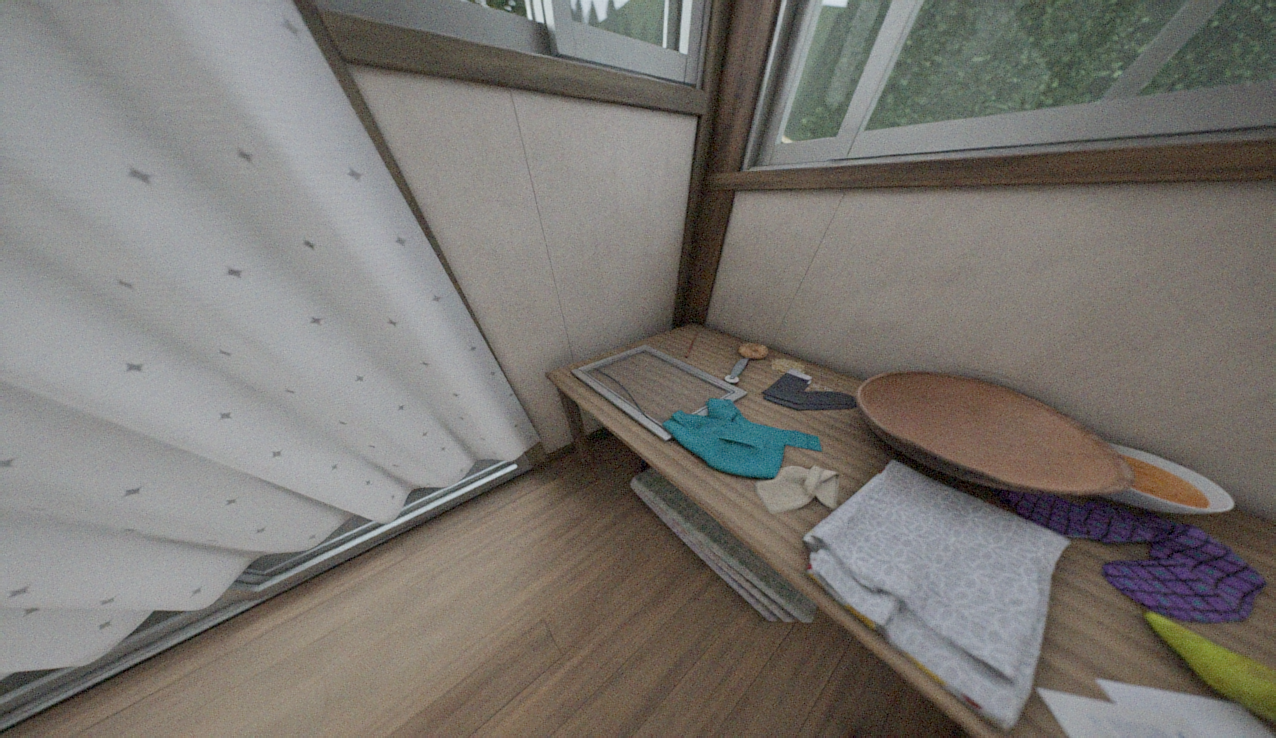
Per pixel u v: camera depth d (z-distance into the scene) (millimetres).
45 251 335
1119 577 380
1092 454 459
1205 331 411
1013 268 507
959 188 505
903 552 398
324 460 666
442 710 672
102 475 465
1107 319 464
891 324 681
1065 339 506
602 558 944
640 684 701
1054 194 442
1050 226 459
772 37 579
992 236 506
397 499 877
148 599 596
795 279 789
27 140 269
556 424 1157
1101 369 494
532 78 484
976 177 477
